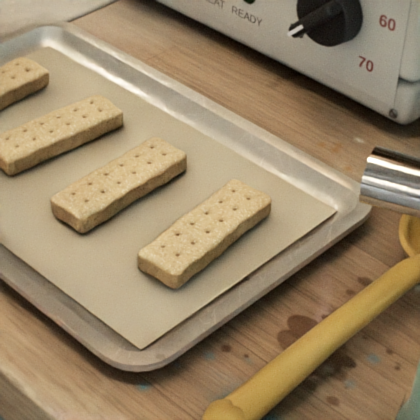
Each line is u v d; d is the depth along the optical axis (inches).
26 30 24.86
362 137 22.58
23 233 19.57
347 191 20.41
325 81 23.30
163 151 20.87
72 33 24.82
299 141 22.39
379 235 20.03
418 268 18.04
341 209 20.37
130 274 18.78
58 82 23.71
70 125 21.46
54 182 20.81
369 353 17.60
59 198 19.65
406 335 17.95
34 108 22.85
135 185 20.09
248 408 15.88
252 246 19.48
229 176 21.14
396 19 21.00
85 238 19.51
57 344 17.55
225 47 25.39
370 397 16.83
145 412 16.46
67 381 16.91
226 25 24.81
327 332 16.83
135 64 23.76
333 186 20.61
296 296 18.65
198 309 18.14
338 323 16.98
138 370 16.70
